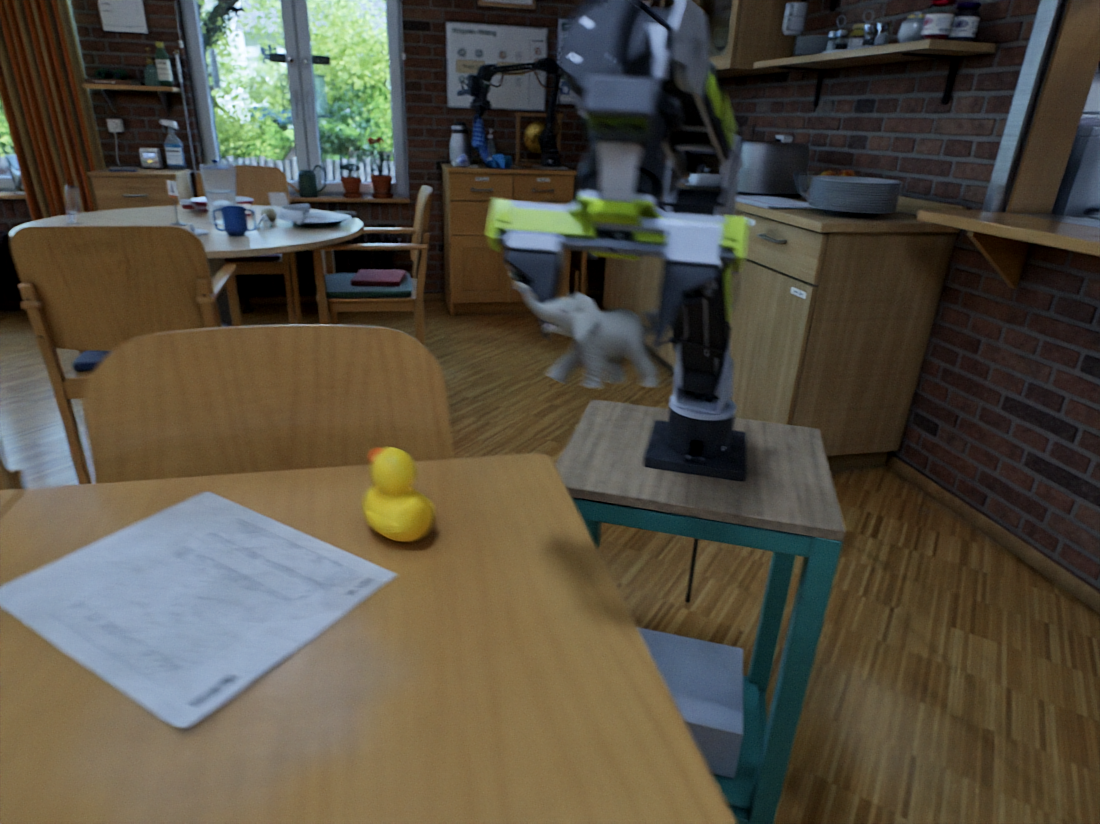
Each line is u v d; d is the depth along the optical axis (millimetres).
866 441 2422
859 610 1767
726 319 856
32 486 2193
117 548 663
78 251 1668
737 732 1089
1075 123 1919
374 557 665
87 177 3692
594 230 507
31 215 3718
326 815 420
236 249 2183
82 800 424
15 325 3741
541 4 4006
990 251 1907
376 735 476
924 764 1344
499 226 512
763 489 938
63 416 1855
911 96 2329
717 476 962
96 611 581
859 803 1261
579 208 497
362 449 911
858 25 2417
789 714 974
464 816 423
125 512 723
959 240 2168
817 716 1444
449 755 463
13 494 749
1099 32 1827
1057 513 1898
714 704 1140
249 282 4082
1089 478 1804
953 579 1904
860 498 2304
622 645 565
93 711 486
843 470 2489
